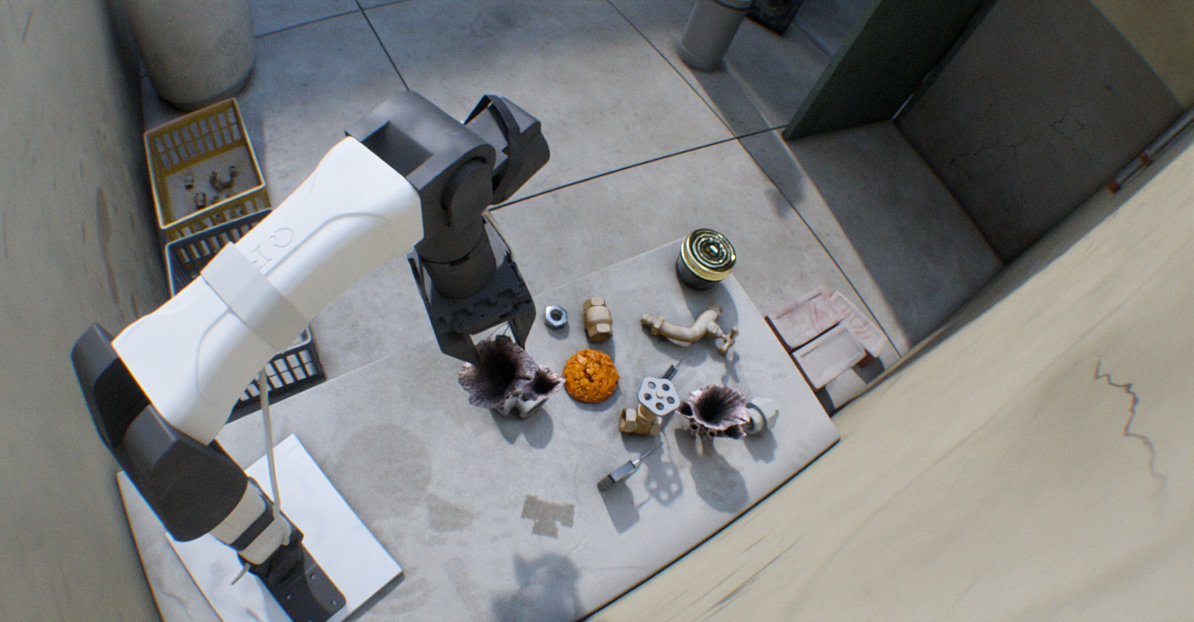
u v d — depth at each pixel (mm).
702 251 890
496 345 566
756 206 1950
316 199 293
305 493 659
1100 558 123
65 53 809
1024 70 1783
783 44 2559
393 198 301
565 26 2207
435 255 420
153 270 1233
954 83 2104
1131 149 1493
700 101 2157
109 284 855
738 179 1993
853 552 317
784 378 901
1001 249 2213
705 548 704
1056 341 402
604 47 2189
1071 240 983
